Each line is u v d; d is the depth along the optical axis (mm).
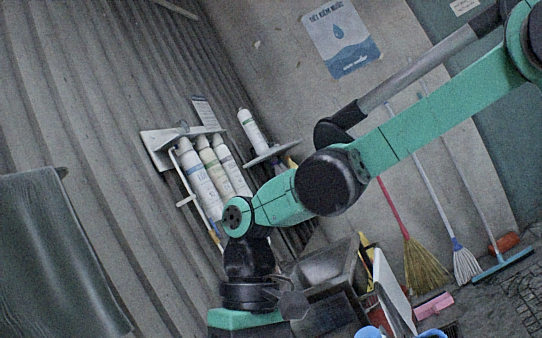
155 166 1334
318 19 2573
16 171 761
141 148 1267
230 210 369
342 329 1426
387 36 2470
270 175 2312
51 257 640
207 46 2452
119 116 1243
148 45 1730
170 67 1839
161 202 1236
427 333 832
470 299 2033
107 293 719
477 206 2204
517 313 1608
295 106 2688
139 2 1857
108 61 1360
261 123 2678
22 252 577
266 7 2657
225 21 2746
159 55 1734
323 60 2599
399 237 2601
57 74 1030
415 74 310
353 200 301
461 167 2439
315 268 1631
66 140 987
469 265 2246
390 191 2584
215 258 1350
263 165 2313
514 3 245
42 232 646
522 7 200
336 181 299
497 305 1795
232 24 2735
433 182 2501
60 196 729
